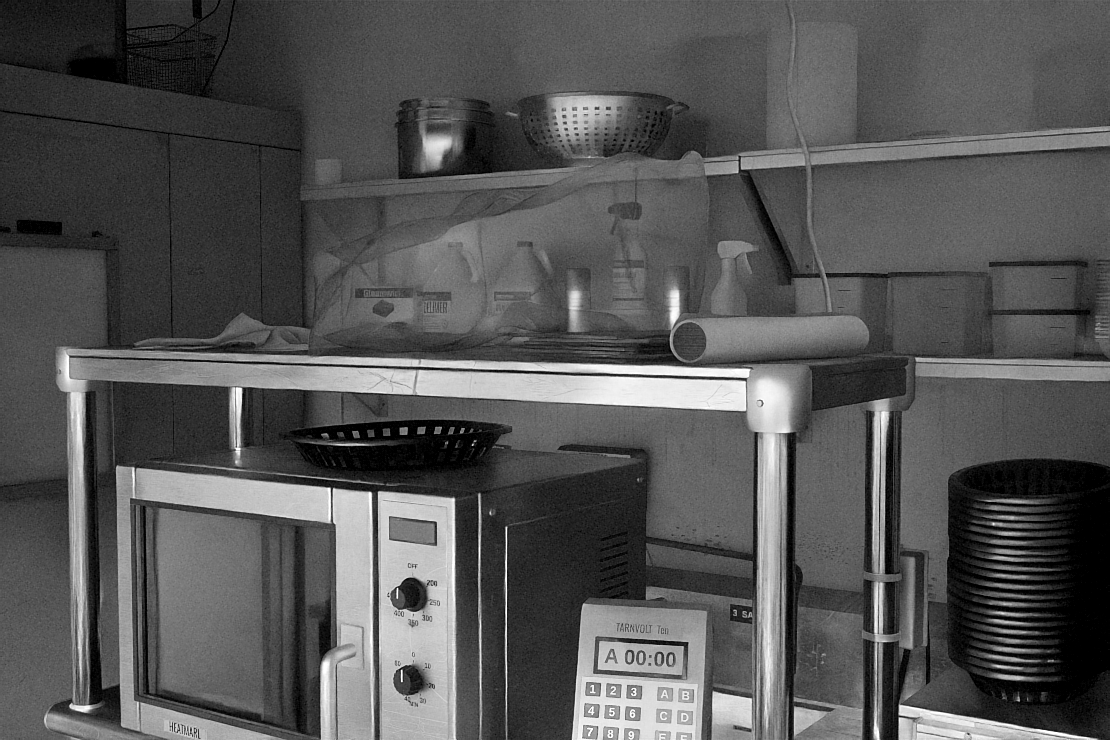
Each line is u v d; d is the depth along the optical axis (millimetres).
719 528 3524
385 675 1467
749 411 1252
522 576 1508
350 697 1494
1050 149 2693
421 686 1438
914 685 3171
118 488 1708
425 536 1423
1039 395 3045
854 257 3279
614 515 1673
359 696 1486
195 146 3929
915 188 3185
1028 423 3062
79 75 3826
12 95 3421
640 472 1727
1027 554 1164
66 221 3569
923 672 3157
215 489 1604
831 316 1461
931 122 3156
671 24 3537
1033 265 2778
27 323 3469
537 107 3301
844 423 3314
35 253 3483
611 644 1427
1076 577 1176
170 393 3878
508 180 3457
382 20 4103
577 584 1605
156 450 3842
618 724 1403
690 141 3521
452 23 3950
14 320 3437
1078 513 1169
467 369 1442
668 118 3363
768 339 1346
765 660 1268
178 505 1642
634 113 3259
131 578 1701
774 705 1267
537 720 1542
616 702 1409
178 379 1705
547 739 1563
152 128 3793
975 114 3098
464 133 3651
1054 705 1215
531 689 1529
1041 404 3043
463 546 1417
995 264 2815
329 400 4302
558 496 1567
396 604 1418
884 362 1427
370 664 1475
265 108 4153
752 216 3210
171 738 1671
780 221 3244
